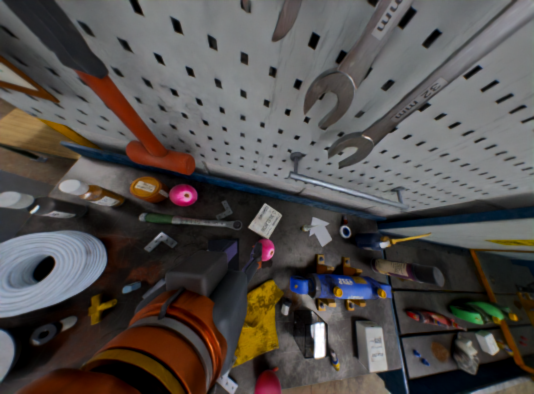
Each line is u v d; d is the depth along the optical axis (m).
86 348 0.270
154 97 0.200
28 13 0.097
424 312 0.601
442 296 0.716
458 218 0.451
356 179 0.349
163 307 0.067
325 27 0.118
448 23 0.108
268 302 0.395
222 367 0.076
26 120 0.866
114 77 0.179
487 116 0.170
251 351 0.348
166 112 0.222
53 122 0.303
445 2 0.100
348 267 0.490
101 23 0.132
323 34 0.122
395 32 0.116
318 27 0.118
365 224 0.628
